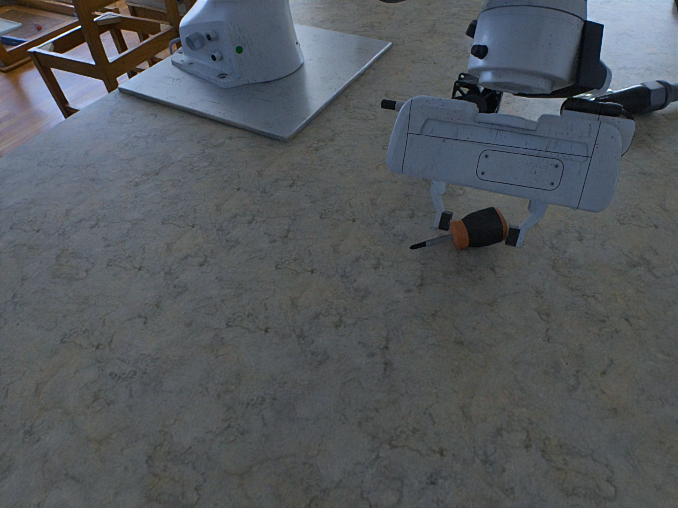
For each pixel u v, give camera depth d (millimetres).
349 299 383
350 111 594
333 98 610
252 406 321
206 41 632
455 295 382
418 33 764
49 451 303
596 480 278
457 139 385
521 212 450
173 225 454
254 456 297
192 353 352
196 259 421
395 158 405
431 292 385
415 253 417
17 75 2431
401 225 443
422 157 397
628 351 339
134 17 1782
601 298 374
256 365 343
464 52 707
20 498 282
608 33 746
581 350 342
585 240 420
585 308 368
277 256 420
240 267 412
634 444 292
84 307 387
